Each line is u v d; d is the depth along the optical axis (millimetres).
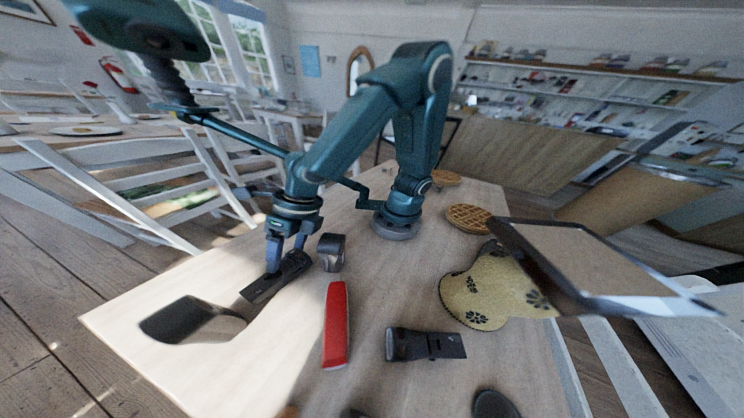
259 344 244
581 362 825
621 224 1633
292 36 3914
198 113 254
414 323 295
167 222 770
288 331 262
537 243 192
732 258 1836
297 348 246
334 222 493
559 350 411
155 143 600
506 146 2397
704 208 1930
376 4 3000
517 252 188
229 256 356
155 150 610
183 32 177
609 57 2368
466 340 284
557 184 2474
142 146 577
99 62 2206
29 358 607
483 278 246
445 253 448
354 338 265
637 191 1461
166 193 707
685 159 2881
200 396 198
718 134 2594
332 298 277
